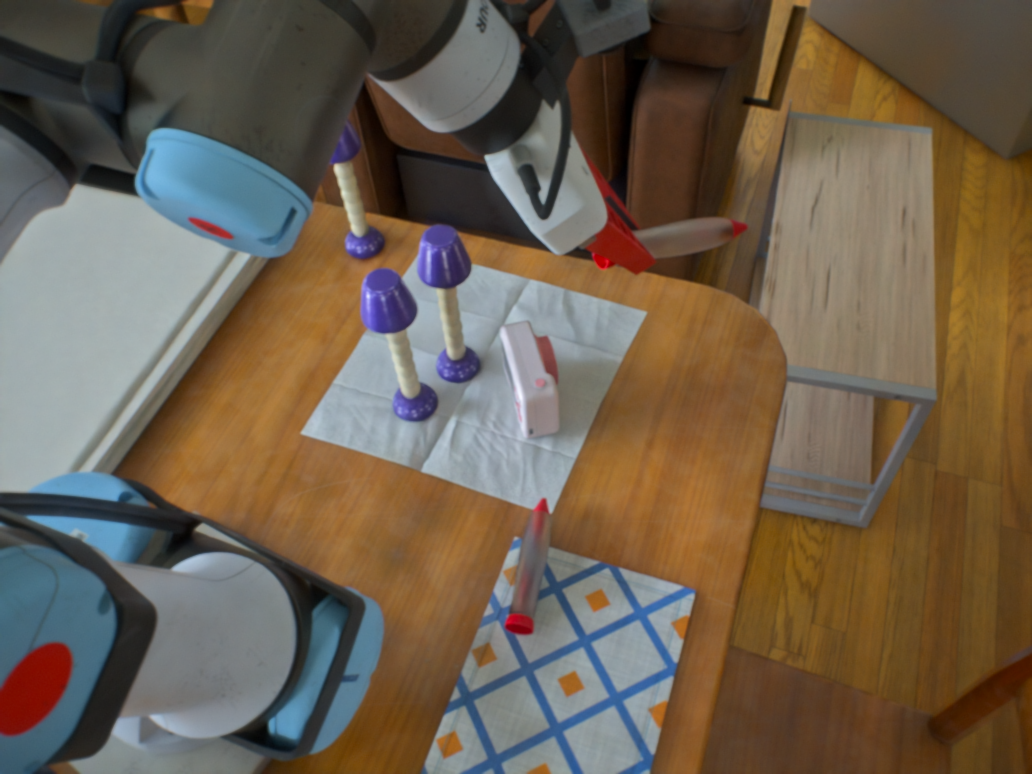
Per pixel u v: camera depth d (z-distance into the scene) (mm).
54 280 902
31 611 256
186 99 320
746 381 819
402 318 695
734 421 792
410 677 663
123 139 339
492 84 409
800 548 1536
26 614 255
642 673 654
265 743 477
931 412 1698
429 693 655
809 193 1528
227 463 787
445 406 814
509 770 616
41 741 276
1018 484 1595
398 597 702
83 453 769
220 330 885
